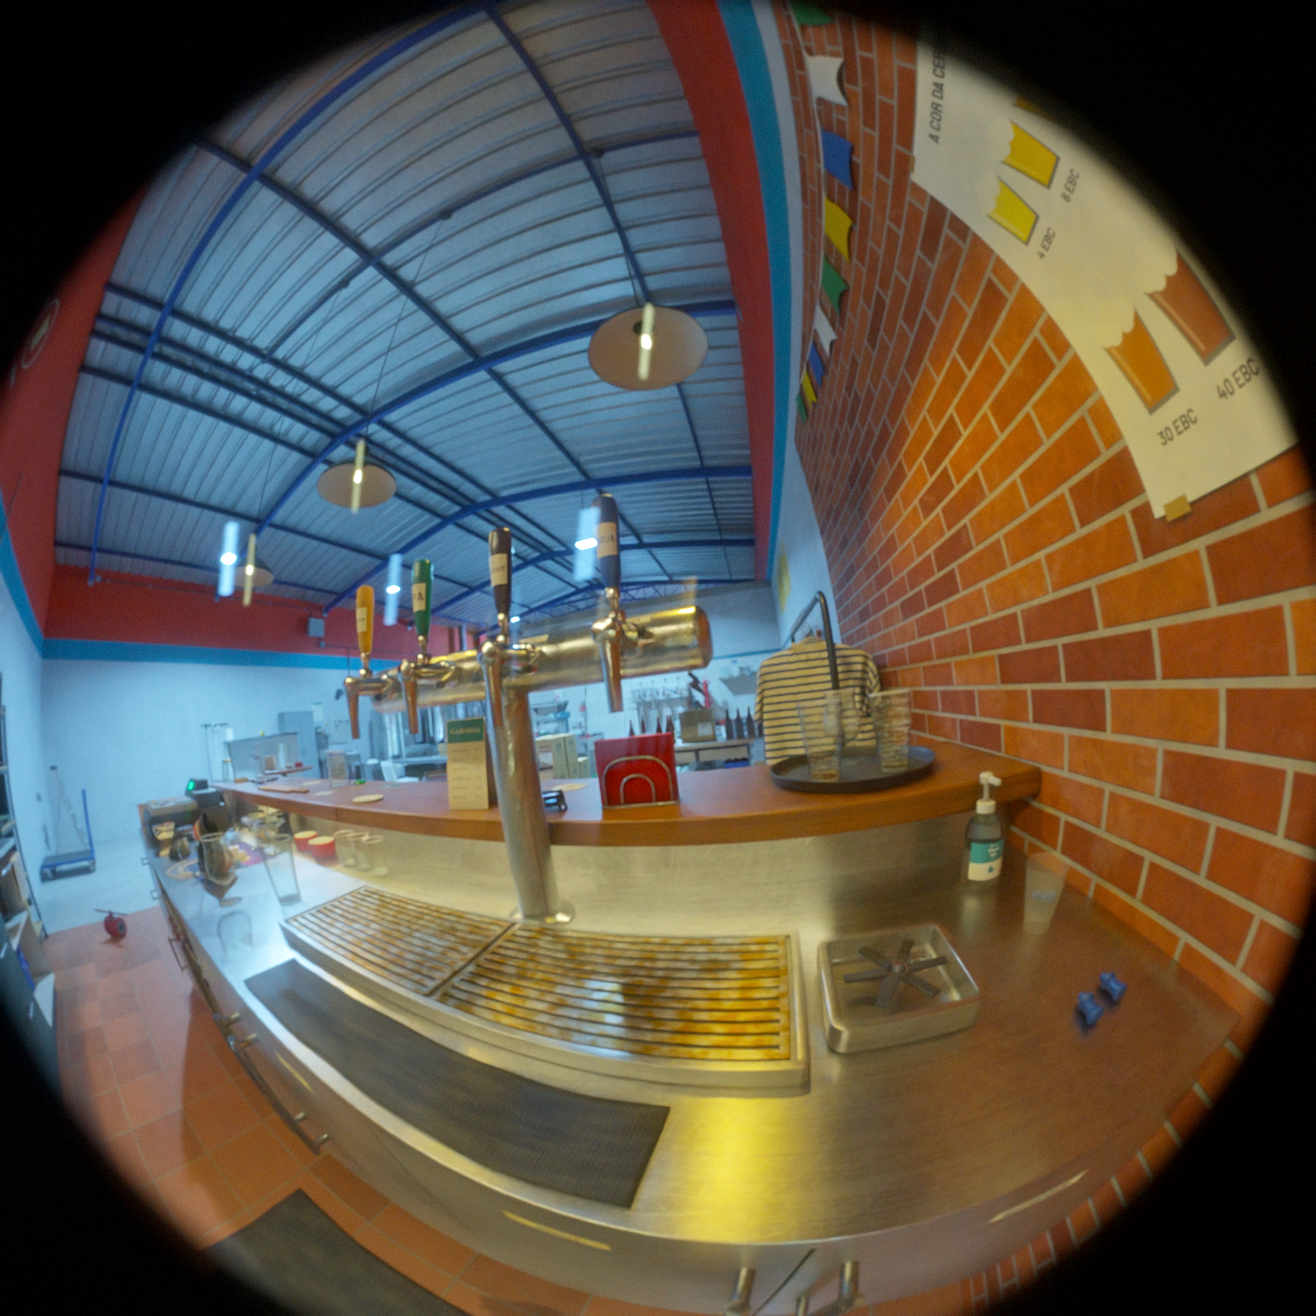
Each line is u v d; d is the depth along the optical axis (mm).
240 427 2432
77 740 1805
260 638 5833
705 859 707
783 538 3486
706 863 706
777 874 669
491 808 816
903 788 551
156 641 3503
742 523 7110
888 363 649
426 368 2879
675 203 1283
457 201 1085
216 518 3436
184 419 1765
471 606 10968
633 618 560
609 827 655
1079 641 331
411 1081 233
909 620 1009
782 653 1411
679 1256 96
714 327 2566
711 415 3927
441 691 647
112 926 718
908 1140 124
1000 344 278
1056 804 393
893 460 844
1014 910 346
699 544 7954
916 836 594
